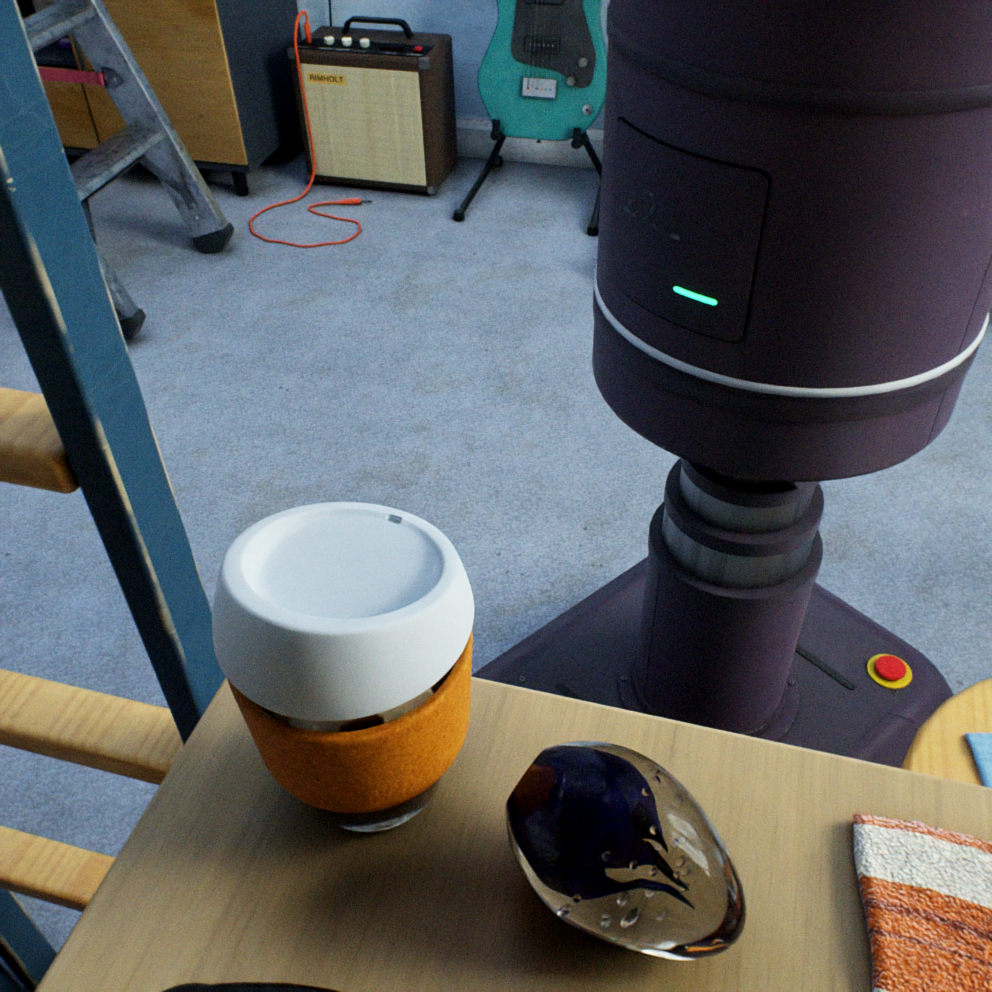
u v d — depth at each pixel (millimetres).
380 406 1850
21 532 1615
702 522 880
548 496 1651
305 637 299
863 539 1558
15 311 402
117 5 2253
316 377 1926
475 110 2620
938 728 741
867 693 1091
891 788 401
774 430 687
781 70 536
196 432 1804
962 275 623
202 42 2254
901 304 620
